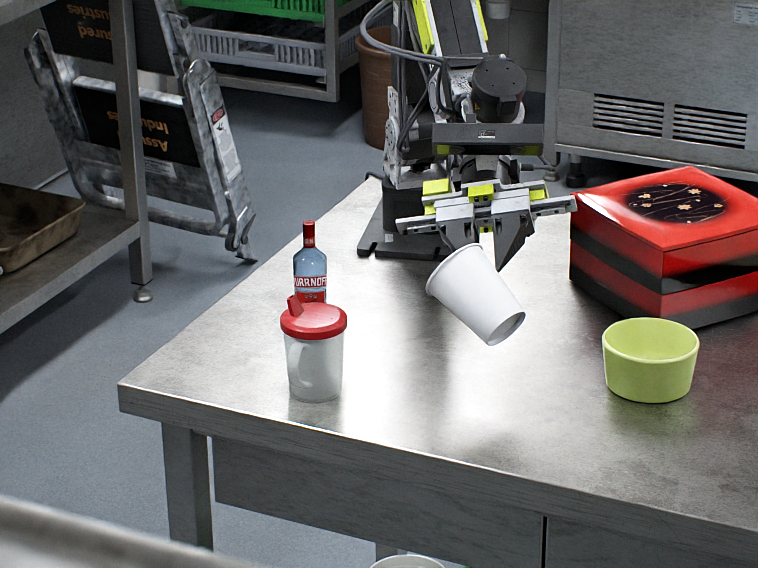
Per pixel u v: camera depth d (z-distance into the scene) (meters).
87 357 3.891
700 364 1.980
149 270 4.129
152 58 3.951
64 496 3.361
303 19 5.001
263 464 1.990
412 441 1.830
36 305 3.712
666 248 1.985
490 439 1.832
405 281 2.192
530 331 2.061
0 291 3.703
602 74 4.572
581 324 2.076
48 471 3.446
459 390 1.930
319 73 5.060
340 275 2.211
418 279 2.197
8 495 3.366
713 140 4.512
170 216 4.278
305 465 1.963
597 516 1.744
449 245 1.896
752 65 4.384
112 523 3.272
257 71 5.743
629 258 2.045
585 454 1.802
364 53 4.941
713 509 1.704
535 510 1.775
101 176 4.368
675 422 1.860
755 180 4.488
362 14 5.478
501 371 1.970
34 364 3.863
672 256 1.994
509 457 1.798
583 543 1.839
